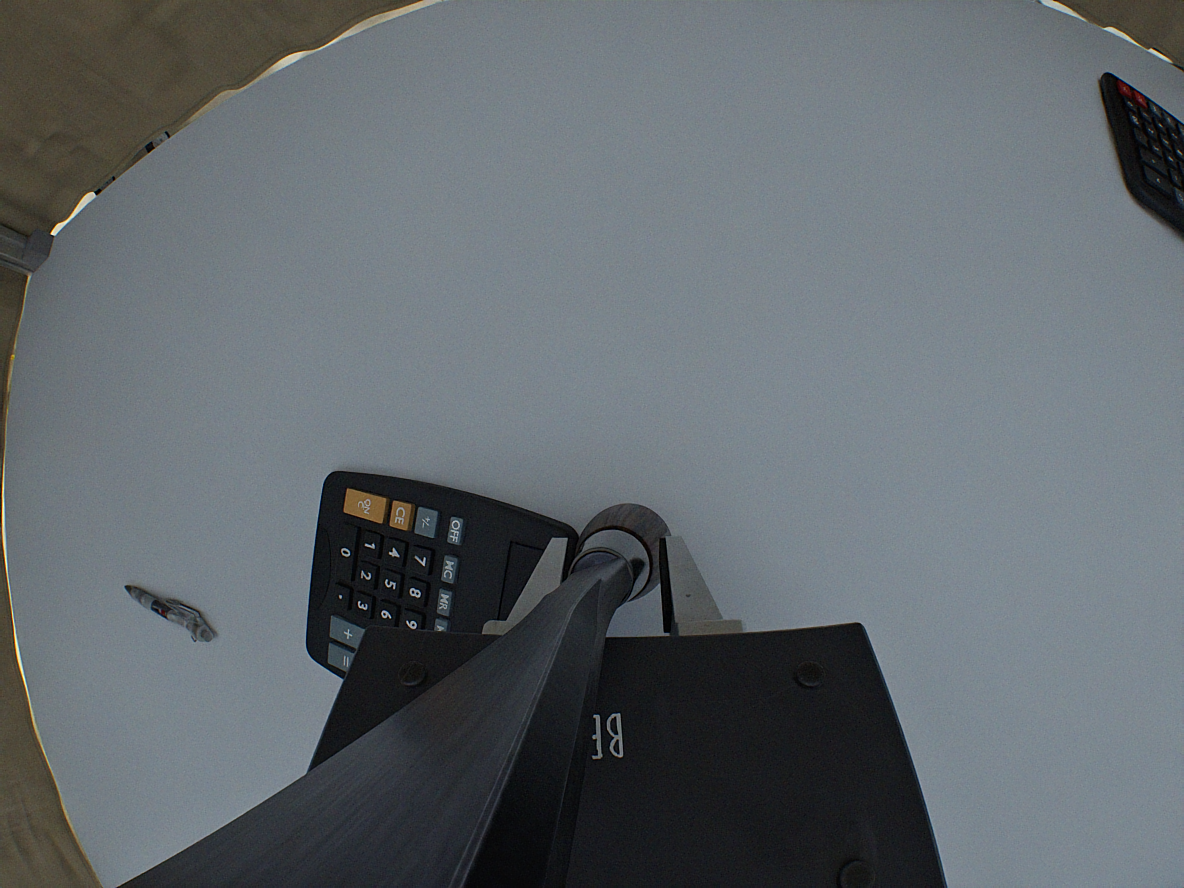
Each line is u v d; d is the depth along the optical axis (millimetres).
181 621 258
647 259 243
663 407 235
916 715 200
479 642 100
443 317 257
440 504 228
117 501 293
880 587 211
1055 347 205
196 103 323
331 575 239
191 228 306
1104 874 146
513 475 243
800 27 245
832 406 223
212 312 289
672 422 234
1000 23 223
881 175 229
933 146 226
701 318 237
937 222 222
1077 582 190
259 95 314
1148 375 190
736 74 248
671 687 89
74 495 308
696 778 72
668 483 231
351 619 234
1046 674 188
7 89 153
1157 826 139
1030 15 218
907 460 215
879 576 212
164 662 271
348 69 297
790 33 246
